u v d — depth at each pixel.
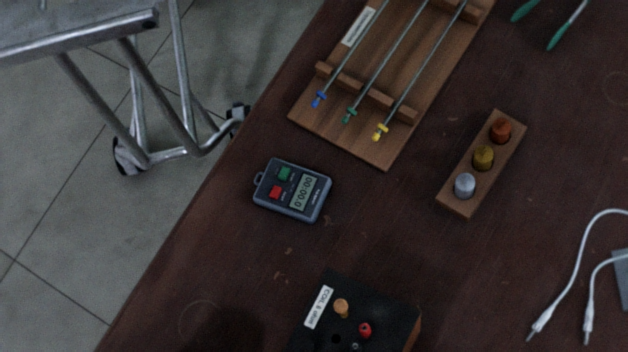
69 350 1.996
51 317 2.033
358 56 1.169
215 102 2.188
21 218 2.142
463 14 1.157
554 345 1.000
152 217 2.095
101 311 2.023
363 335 0.903
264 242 1.097
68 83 2.272
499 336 1.014
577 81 1.122
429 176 1.101
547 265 1.037
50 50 1.250
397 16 1.184
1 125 2.254
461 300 1.036
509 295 1.030
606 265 1.026
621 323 0.997
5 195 2.173
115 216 2.109
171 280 1.095
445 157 1.107
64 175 2.170
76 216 2.123
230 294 1.078
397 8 1.189
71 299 2.044
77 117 2.228
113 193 2.133
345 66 1.166
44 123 2.236
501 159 1.073
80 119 2.225
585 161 1.079
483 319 1.024
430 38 1.165
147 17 1.224
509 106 1.121
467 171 1.073
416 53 1.159
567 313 1.012
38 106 2.259
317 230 1.094
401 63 1.156
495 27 1.167
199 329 1.066
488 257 1.051
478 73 1.145
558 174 1.078
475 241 1.061
